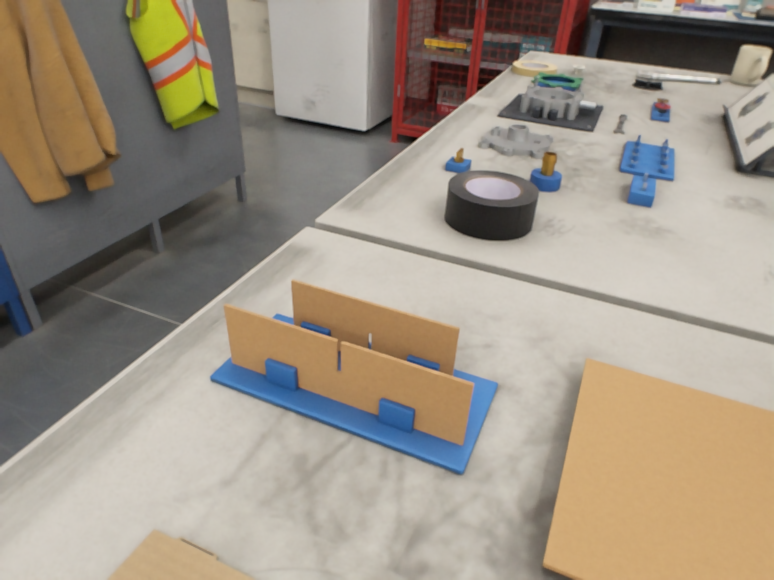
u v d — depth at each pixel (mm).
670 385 493
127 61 1932
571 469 411
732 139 1106
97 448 430
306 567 359
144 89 2031
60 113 1586
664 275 690
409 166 959
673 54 3425
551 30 3628
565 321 599
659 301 640
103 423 451
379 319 490
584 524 373
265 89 4018
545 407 489
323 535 378
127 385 488
